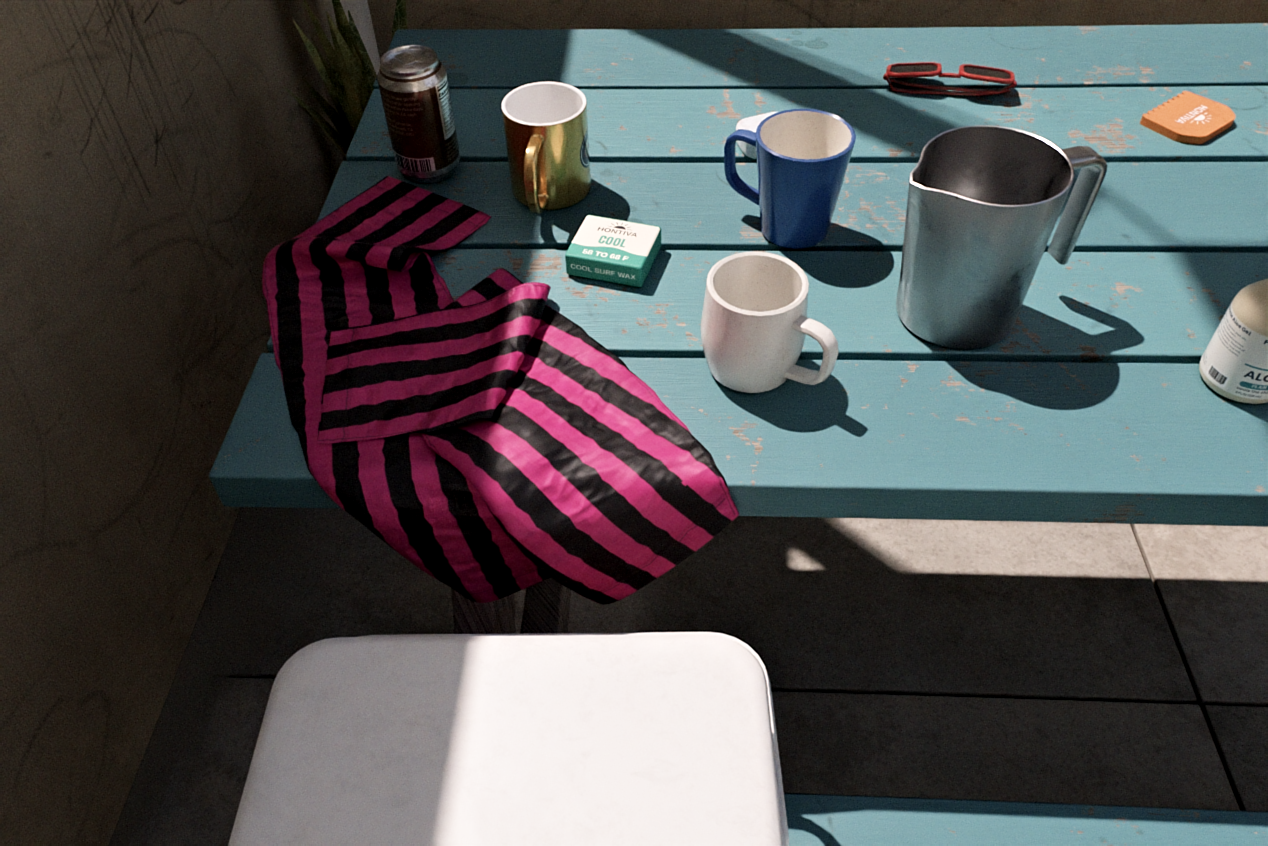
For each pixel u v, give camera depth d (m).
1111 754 1.379
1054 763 1.372
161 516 1.444
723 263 0.792
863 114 1.107
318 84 2.051
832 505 0.765
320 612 1.561
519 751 0.619
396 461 0.770
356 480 0.764
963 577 1.579
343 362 0.840
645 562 0.786
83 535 1.255
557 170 0.966
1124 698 1.437
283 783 0.609
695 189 1.019
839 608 1.545
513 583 0.850
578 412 0.803
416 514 0.772
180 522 1.500
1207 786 1.347
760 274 0.814
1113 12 1.905
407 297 0.908
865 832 0.868
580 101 0.970
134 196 1.361
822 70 1.177
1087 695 1.439
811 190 0.888
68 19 1.213
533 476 0.756
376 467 0.768
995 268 0.777
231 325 1.661
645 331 0.874
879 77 1.163
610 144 1.078
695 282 0.918
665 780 0.604
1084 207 0.822
